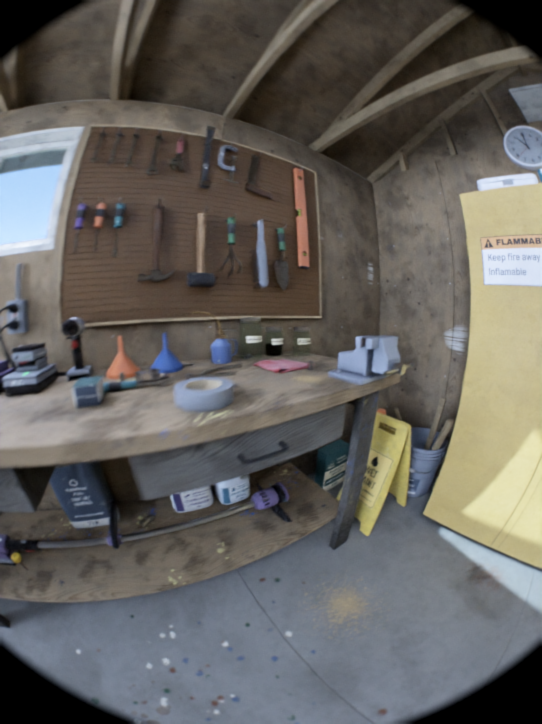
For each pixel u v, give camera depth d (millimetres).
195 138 730
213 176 817
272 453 440
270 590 606
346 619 439
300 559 767
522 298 511
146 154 647
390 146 1139
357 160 1292
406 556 678
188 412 407
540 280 434
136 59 346
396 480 1026
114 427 320
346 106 839
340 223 1268
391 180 1263
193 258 846
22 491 208
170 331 864
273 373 708
